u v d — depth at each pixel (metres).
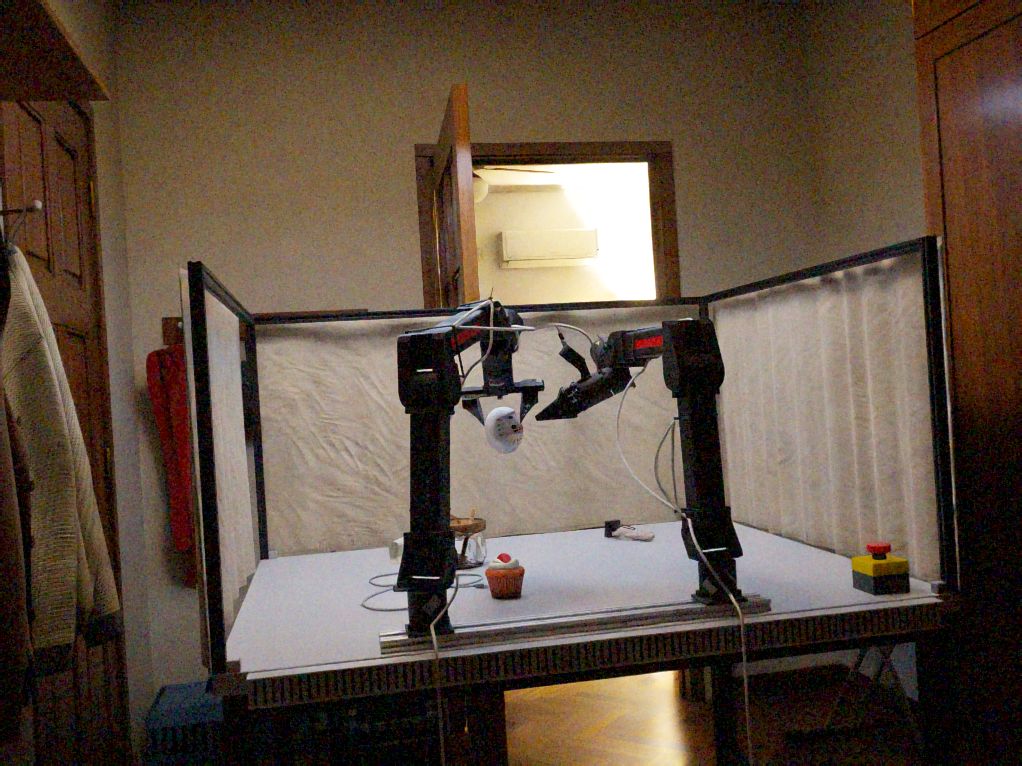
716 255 3.609
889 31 3.154
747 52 3.645
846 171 3.455
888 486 1.832
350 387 2.462
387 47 3.385
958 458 2.010
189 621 3.232
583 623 1.508
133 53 3.223
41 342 1.701
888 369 1.817
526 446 2.537
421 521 1.497
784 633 1.527
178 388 3.108
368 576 2.075
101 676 2.537
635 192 8.082
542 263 7.782
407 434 2.475
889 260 1.790
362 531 2.467
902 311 1.743
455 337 1.527
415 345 1.551
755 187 3.643
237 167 3.282
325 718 3.312
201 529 1.483
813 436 2.105
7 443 1.309
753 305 2.369
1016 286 1.821
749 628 1.514
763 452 2.368
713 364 1.595
